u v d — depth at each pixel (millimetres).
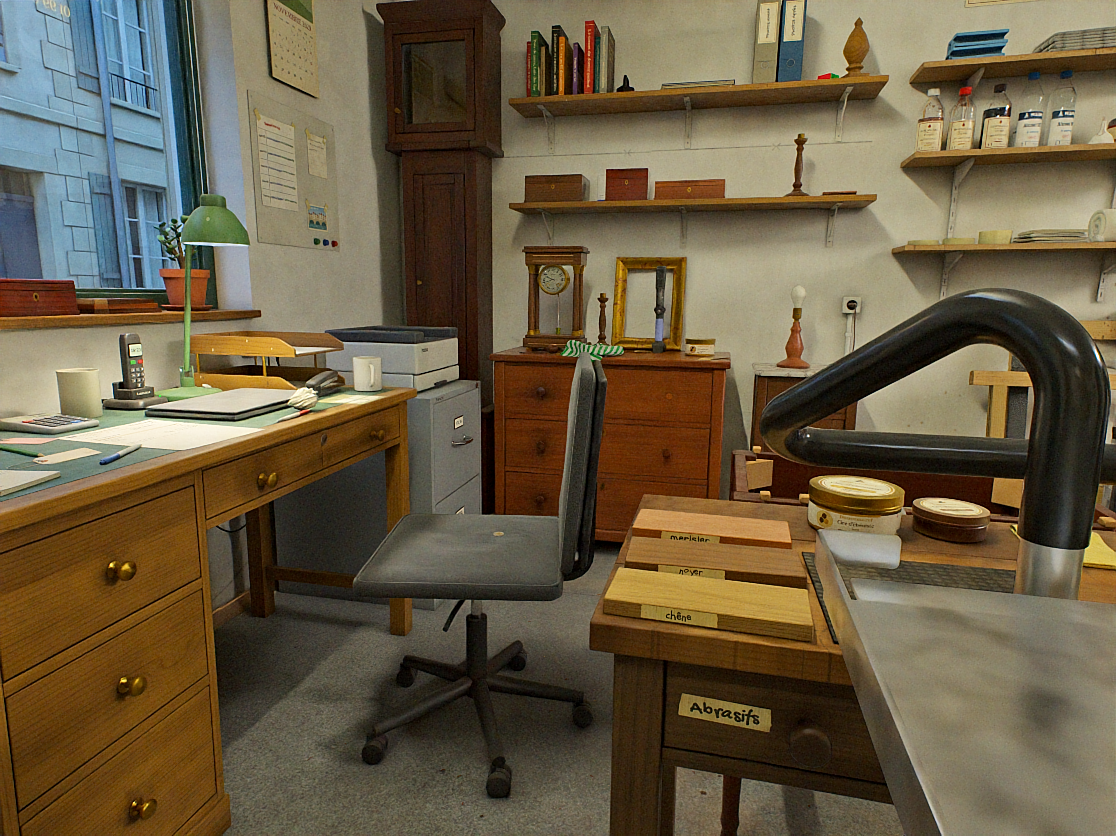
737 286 2973
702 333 3040
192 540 1264
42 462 1155
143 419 1545
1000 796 201
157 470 1145
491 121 2919
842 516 773
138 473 1109
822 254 2874
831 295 2892
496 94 2963
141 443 1305
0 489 979
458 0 2756
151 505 1169
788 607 576
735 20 2807
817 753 542
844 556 359
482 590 1441
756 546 713
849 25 2717
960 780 207
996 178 2688
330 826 1405
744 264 2951
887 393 2904
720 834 1339
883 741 211
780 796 1501
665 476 2689
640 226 3026
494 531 1732
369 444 1873
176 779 1263
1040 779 208
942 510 786
